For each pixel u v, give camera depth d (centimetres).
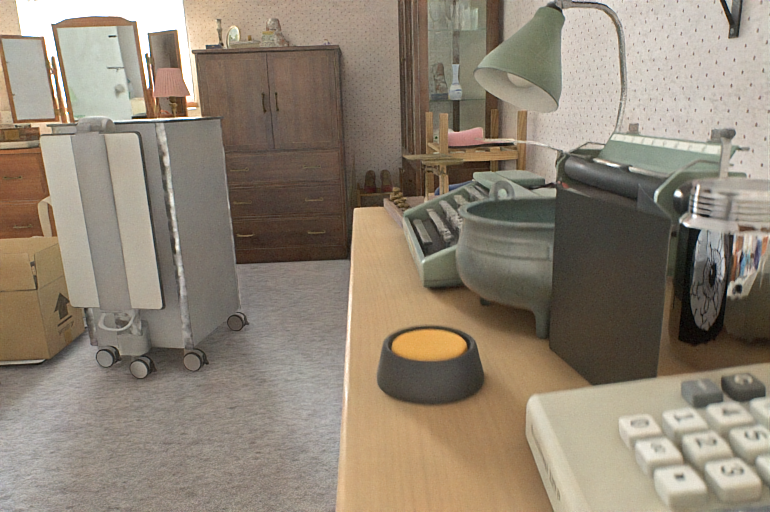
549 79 88.2
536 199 58.6
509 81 100.7
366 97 370.4
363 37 361.0
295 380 197.0
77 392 194.3
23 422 176.5
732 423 27.1
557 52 90.5
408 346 41.8
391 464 33.0
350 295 62.9
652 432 27.4
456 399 39.6
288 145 329.1
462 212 51.7
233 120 324.4
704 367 42.4
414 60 237.5
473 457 33.4
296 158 331.0
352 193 386.1
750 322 39.7
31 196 327.5
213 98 321.0
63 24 340.9
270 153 330.0
